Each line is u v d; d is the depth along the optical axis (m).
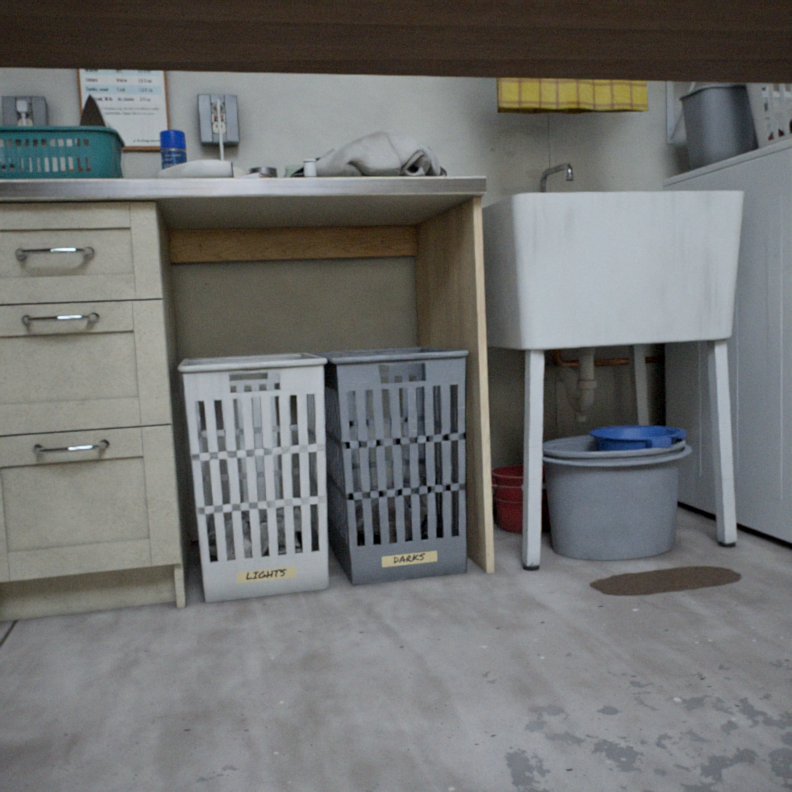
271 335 2.341
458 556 1.940
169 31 0.285
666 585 1.793
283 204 1.840
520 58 0.333
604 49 0.326
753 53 0.340
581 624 1.595
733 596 1.710
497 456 2.523
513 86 2.046
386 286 2.403
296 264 2.340
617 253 1.886
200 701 1.341
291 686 1.381
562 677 1.368
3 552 1.684
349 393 2.237
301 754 1.161
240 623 1.684
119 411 1.712
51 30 0.279
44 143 2.169
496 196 2.455
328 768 1.122
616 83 2.100
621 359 2.512
